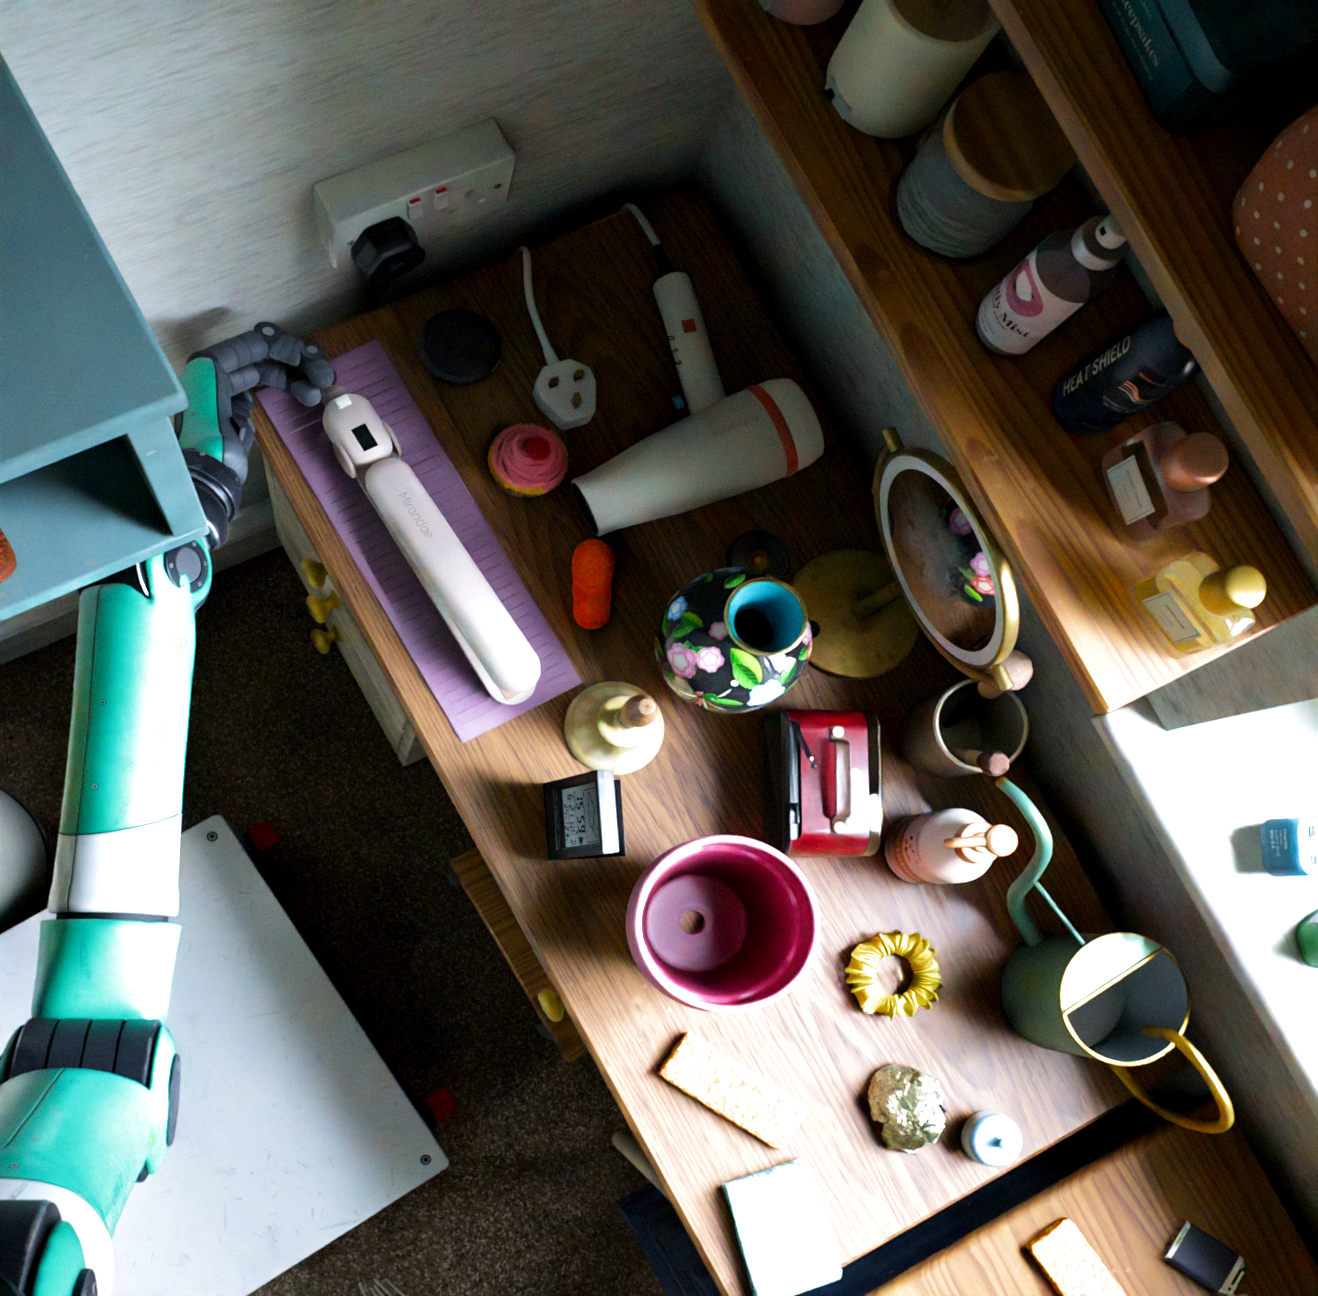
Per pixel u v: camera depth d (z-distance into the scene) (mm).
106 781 1057
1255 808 1235
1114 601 959
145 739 1070
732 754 1378
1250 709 1116
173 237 1150
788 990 1227
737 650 1242
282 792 2041
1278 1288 1379
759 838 1371
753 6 978
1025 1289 1341
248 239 1211
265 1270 1670
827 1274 1309
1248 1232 1382
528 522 1378
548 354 1384
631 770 1356
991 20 892
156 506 841
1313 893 1233
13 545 825
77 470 837
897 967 1375
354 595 1343
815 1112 1344
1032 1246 1334
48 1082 888
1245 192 685
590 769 1355
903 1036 1366
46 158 626
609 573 1346
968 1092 1369
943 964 1382
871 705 1406
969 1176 1358
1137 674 955
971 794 1410
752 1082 1324
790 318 1481
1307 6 671
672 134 1406
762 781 1379
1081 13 717
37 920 1684
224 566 2054
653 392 1416
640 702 1208
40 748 1999
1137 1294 1357
